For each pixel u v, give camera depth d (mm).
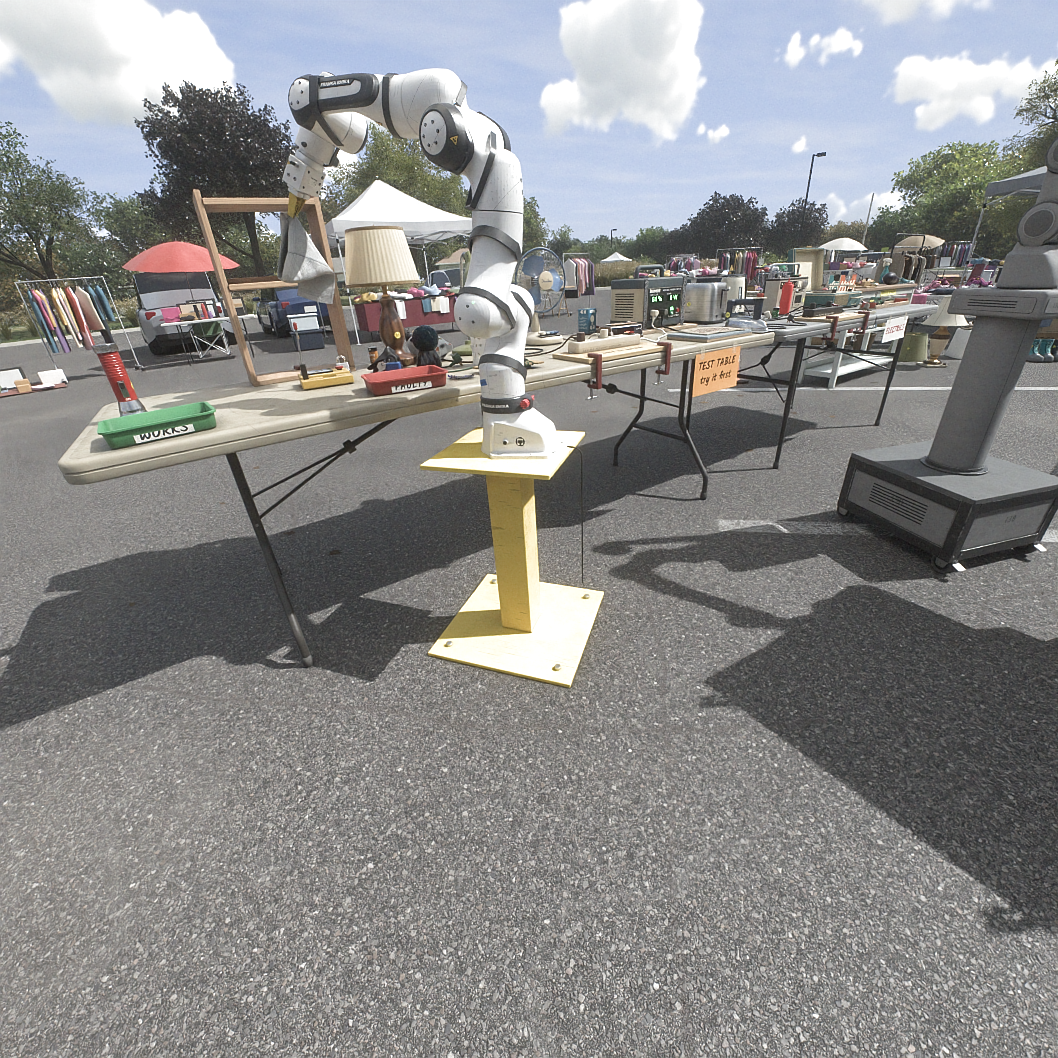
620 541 1961
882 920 774
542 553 1912
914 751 1046
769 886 834
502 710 1226
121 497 2754
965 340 4985
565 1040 673
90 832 982
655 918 804
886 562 1713
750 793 990
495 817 979
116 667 1444
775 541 1890
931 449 1729
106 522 2442
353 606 1665
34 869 916
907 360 5040
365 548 2032
